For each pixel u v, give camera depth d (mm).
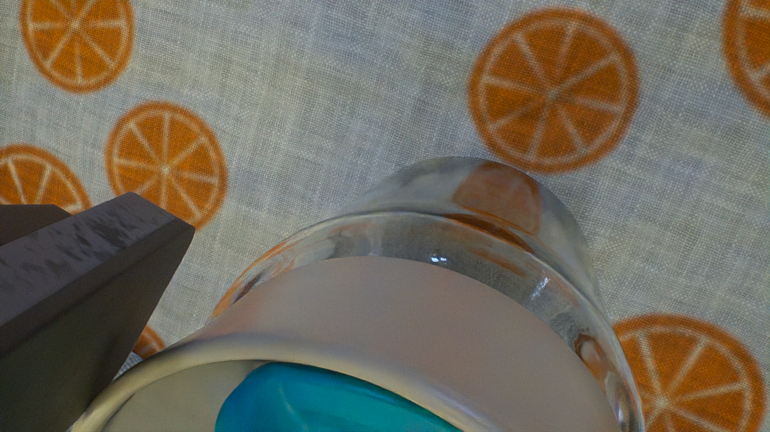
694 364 153
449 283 71
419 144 158
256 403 51
